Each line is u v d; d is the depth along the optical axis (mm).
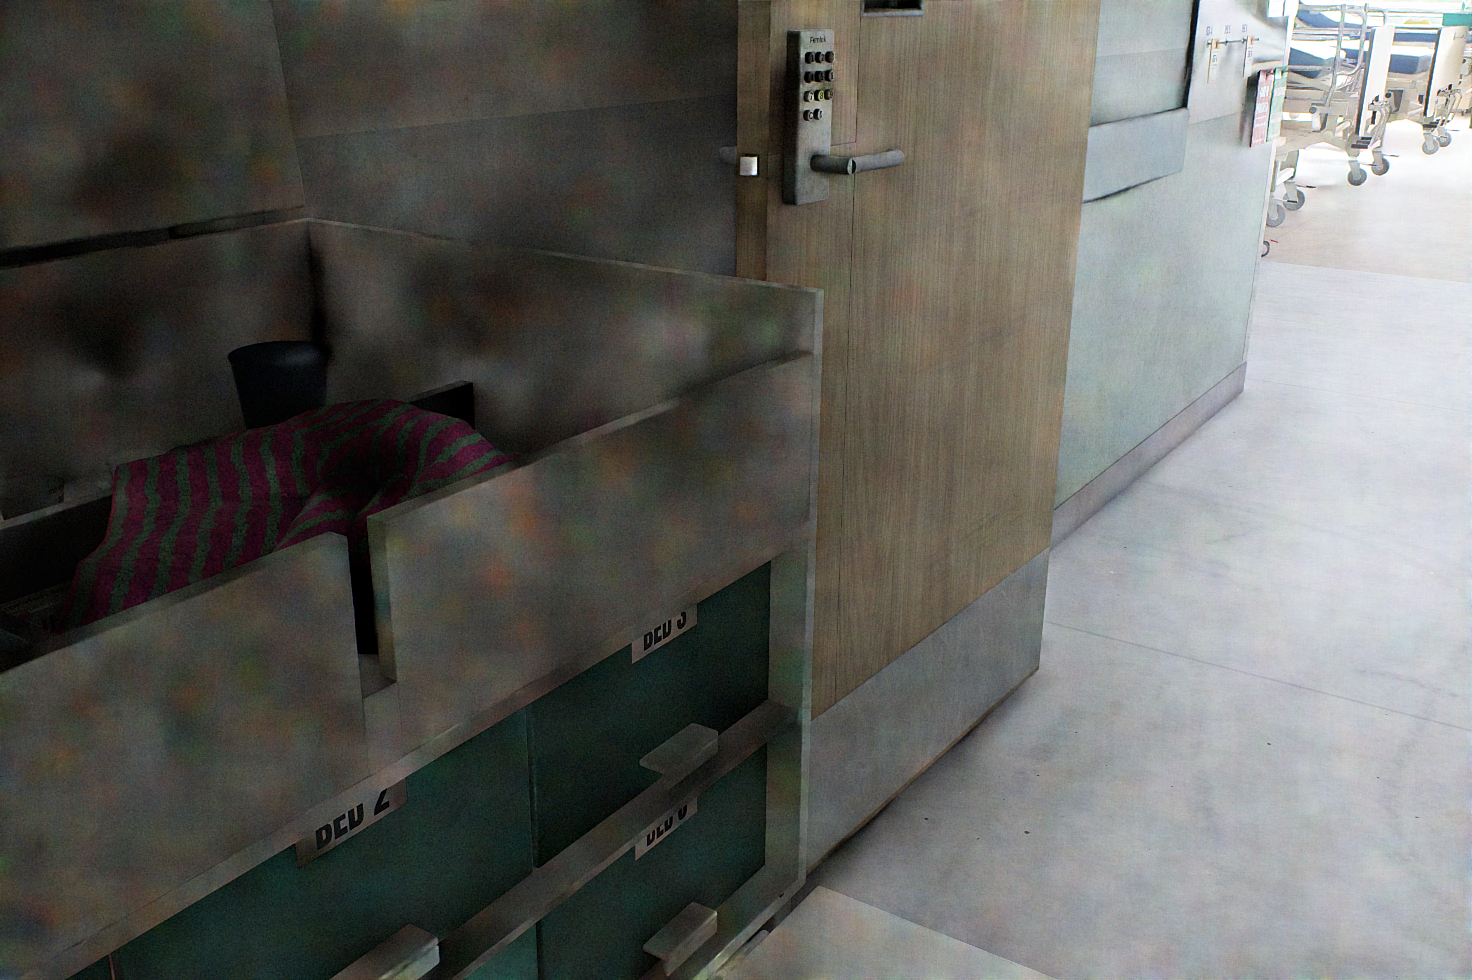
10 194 969
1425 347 5055
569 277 1021
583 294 1018
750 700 1002
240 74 1113
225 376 1124
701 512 846
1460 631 2818
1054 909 1958
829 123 1615
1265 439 4007
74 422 1022
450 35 1375
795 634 997
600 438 748
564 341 1041
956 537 2195
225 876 590
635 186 1666
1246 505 3494
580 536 750
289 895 662
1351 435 4050
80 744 519
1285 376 4661
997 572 2362
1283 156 7433
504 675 719
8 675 490
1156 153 3137
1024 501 2395
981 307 2096
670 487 813
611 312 1008
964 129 1933
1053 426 2432
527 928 787
